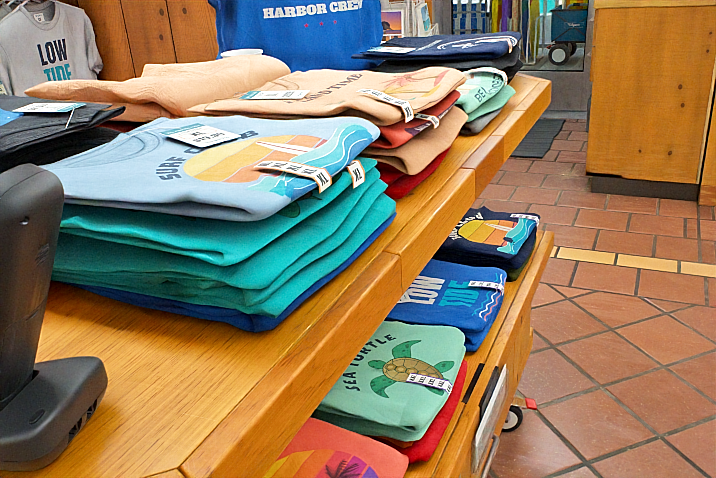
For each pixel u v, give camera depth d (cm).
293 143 59.6
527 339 150.8
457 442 91.4
